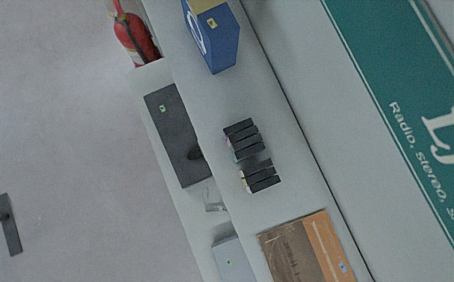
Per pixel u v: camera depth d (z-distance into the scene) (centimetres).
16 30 228.2
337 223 73.6
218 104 79.0
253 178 64.8
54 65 223.2
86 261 198.3
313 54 55.3
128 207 204.8
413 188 42.4
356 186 60.1
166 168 124.5
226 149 76.9
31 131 214.1
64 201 205.3
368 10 36.1
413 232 47.0
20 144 212.4
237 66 81.0
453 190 34.6
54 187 207.0
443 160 34.2
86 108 217.3
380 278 67.4
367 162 51.9
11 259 198.5
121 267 197.7
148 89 130.7
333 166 67.5
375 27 36.1
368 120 46.4
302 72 63.4
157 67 132.5
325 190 75.1
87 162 210.2
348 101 49.9
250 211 74.1
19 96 218.8
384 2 33.2
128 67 223.2
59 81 221.0
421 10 29.2
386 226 54.6
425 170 37.7
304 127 75.8
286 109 78.8
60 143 212.6
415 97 34.4
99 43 226.6
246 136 66.5
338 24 43.1
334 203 74.5
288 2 56.7
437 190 37.1
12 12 230.8
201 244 119.1
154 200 205.7
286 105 79.0
